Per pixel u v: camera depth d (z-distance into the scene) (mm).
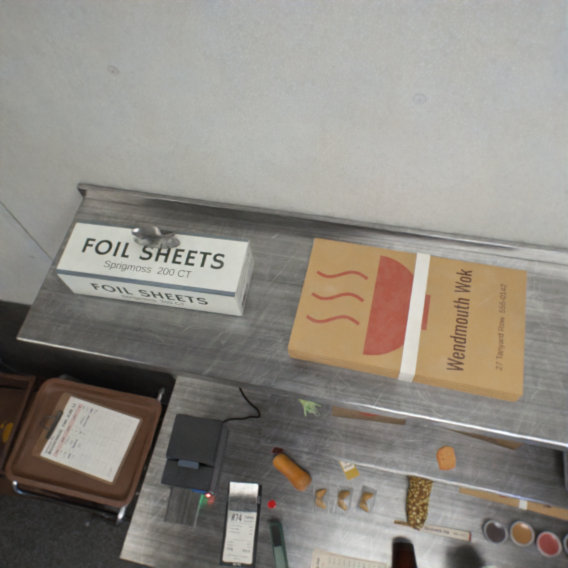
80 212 973
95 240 848
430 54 581
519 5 513
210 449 1544
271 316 842
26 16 658
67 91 761
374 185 794
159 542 1566
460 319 778
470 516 1531
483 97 615
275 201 885
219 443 1569
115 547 2363
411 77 613
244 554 1523
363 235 894
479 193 759
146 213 959
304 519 1563
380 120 680
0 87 786
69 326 864
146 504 1619
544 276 836
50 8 639
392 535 1524
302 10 569
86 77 728
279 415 1496
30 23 667
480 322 773
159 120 772
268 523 1566
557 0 502
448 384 748
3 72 756
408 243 885
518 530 1482
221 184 877
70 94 765
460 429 756
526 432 728
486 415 743
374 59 602
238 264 805
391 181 778
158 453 1688
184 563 1534
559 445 720
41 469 1761
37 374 2549
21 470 1764
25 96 791
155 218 952
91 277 818
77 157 899
